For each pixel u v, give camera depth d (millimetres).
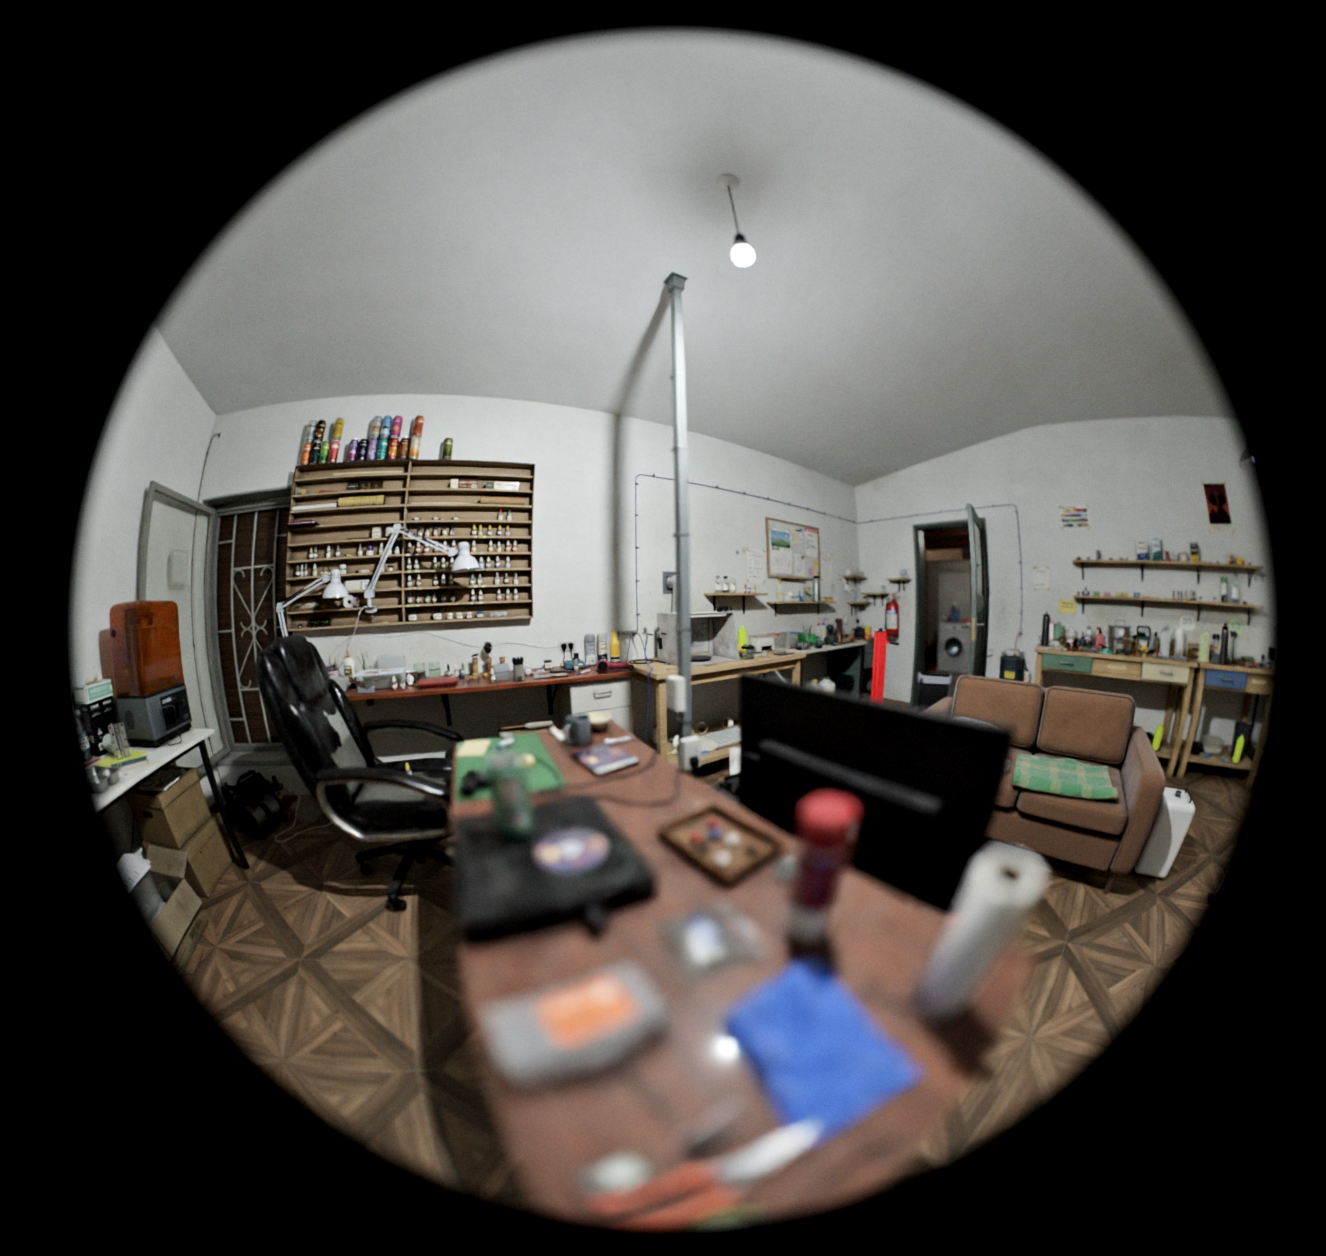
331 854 1123
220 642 1240
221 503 1104
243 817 930
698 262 1149
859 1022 221
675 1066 201
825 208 767
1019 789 1049
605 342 1674
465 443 1934
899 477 3479
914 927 347
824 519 3702
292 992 346
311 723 940
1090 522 1752
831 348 1726
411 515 1810
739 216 874
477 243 837
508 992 280
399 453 1669
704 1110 144
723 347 1784
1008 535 2508
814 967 315
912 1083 118
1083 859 682
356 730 1258
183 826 454
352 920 800
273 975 353
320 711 1025
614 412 2415
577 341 1631
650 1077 187
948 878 495
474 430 1952
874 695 2274
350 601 1623
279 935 528
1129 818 550
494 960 328
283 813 1226
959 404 2059
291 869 894
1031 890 166
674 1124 128
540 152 483
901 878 550
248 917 498
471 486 1930
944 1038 157
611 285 1259
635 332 1620
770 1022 245
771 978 319
